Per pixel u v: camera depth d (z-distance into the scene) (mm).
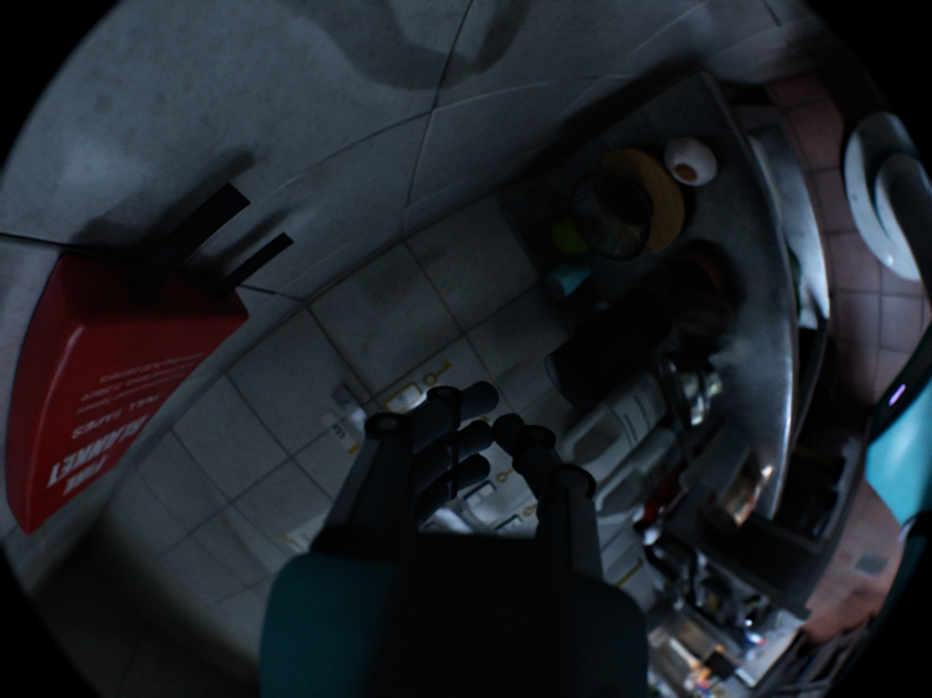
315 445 488
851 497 281
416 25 72
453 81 131
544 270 542
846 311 412
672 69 186
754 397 294
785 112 281
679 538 696
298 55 59
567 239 408
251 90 62
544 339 582
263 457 463
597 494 521
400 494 67
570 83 187
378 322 492
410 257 491
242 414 443
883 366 279
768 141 340
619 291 461
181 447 408
